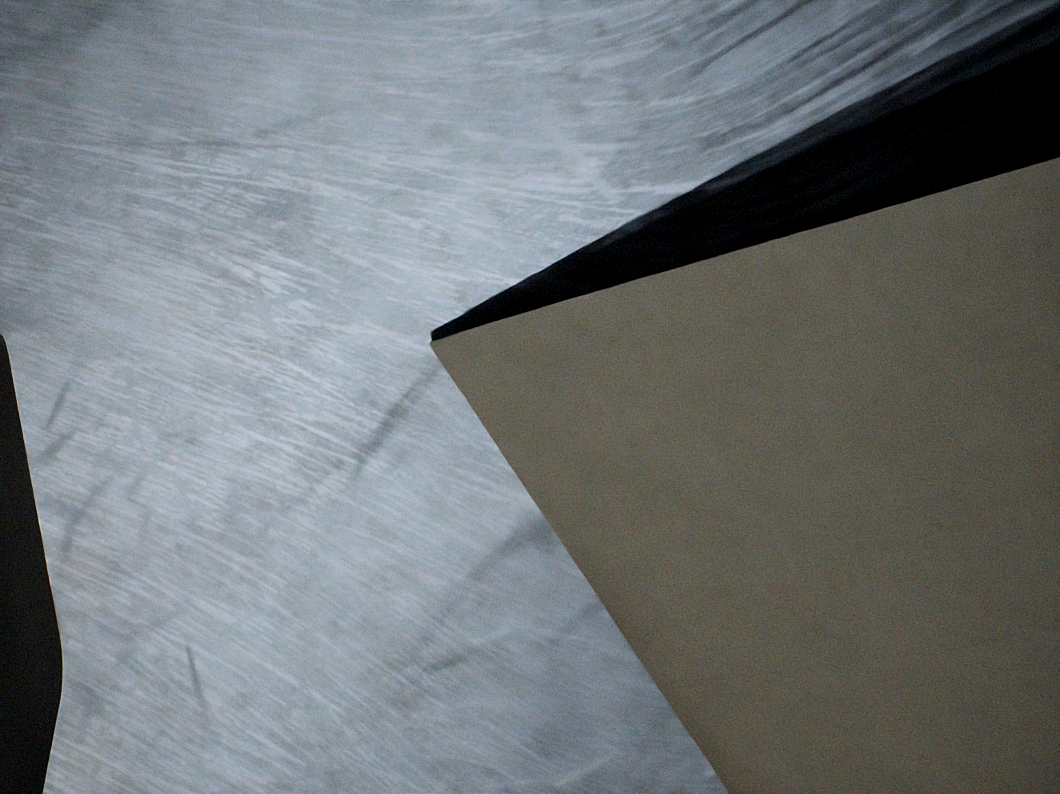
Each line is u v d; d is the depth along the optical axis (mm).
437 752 515
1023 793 487
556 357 454
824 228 427
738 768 509
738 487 462
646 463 465
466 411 468
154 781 519
